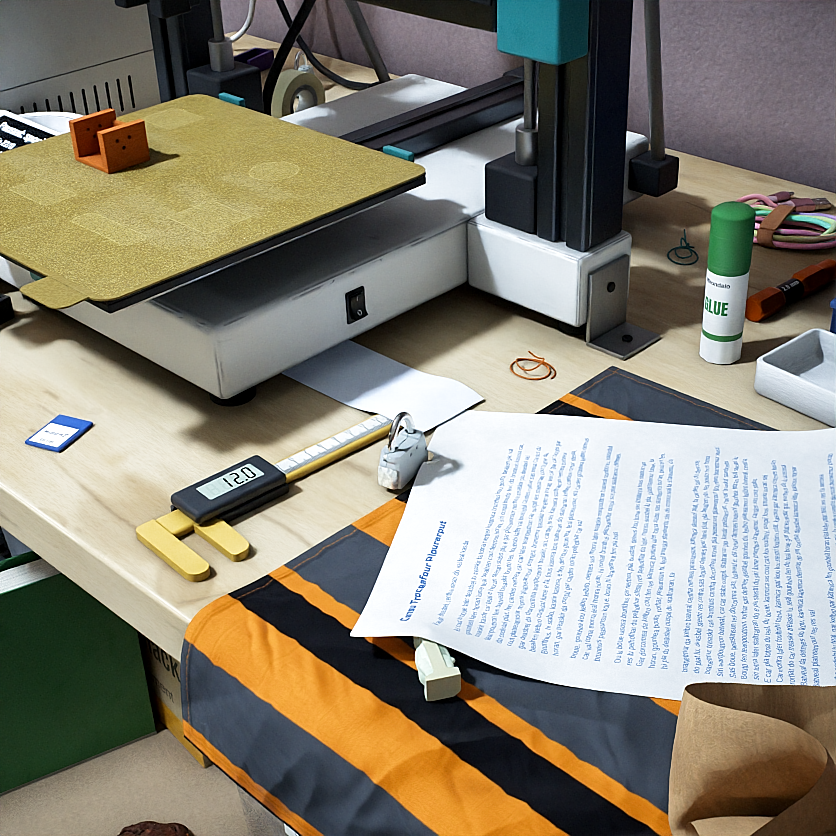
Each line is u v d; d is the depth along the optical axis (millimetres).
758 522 669
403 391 791
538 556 652
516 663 583
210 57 1018
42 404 798
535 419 761
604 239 818
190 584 646
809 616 607
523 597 625
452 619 606
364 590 635
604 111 772
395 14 1318
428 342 848
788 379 755
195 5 917
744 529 665
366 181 813
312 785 570
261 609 623
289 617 618
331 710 565
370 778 543
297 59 1259
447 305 891
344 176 822
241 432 763
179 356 776
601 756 539
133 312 794
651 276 917
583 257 804
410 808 528
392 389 796
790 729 445
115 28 1161
